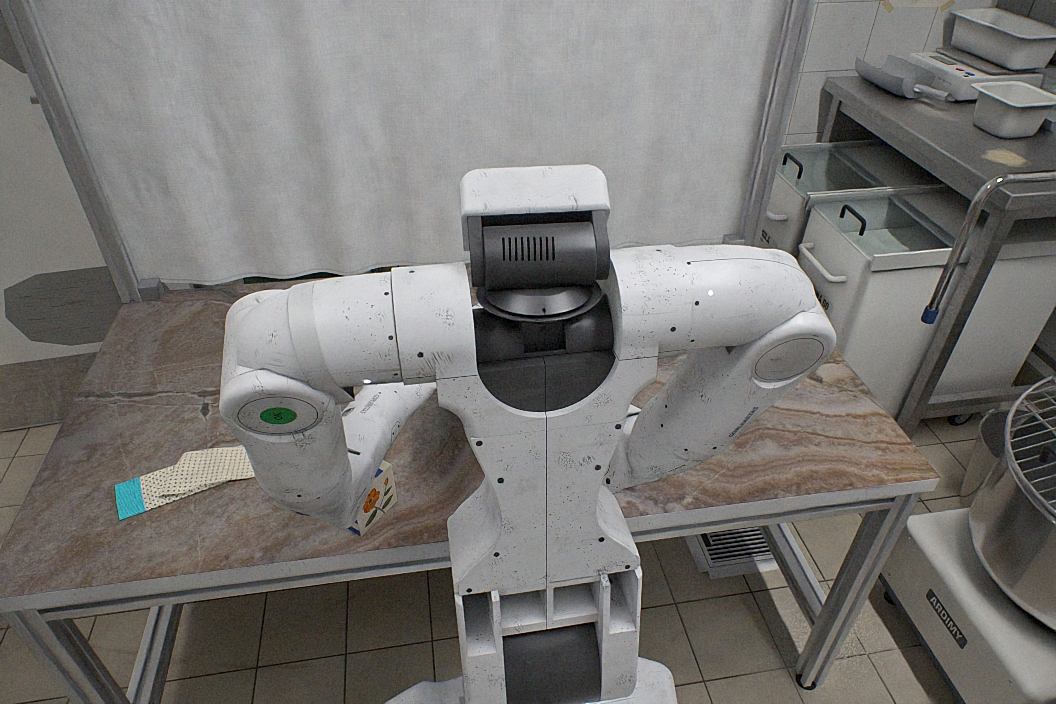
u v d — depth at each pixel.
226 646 1.715
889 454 1.231
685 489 1.166
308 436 0.641
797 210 2.100
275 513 1.123
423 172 1.559
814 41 2.224
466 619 0.798
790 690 1.639
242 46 1.349
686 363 0.736
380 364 0.583
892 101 2.100
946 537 1.609
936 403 2.069
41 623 1.065
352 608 1.796
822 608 1.504
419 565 1.125
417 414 1.302
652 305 0.600
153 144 1.435
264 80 1.397
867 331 1.926
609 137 1.583
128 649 1.707
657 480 0.879
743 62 1.535
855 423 1.290
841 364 1.423
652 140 1.616
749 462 1.214
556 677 0.799
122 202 1.518
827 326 0.647
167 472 1.184
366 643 1.723
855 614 1.452
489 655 0.762
